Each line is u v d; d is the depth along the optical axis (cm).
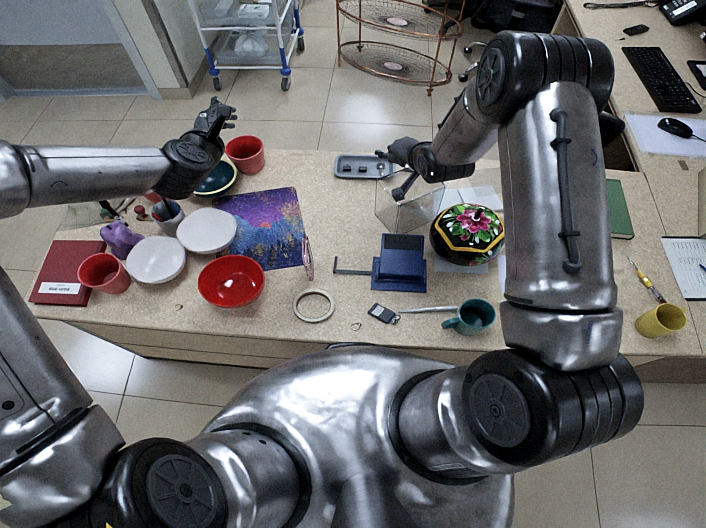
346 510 22.9
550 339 30.6
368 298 104.8
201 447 37.7
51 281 104.6
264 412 47.2
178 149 50.9
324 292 103.6
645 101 144.4
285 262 109.9
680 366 124.2
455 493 42.9
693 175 125.9
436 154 61.0
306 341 100.7
